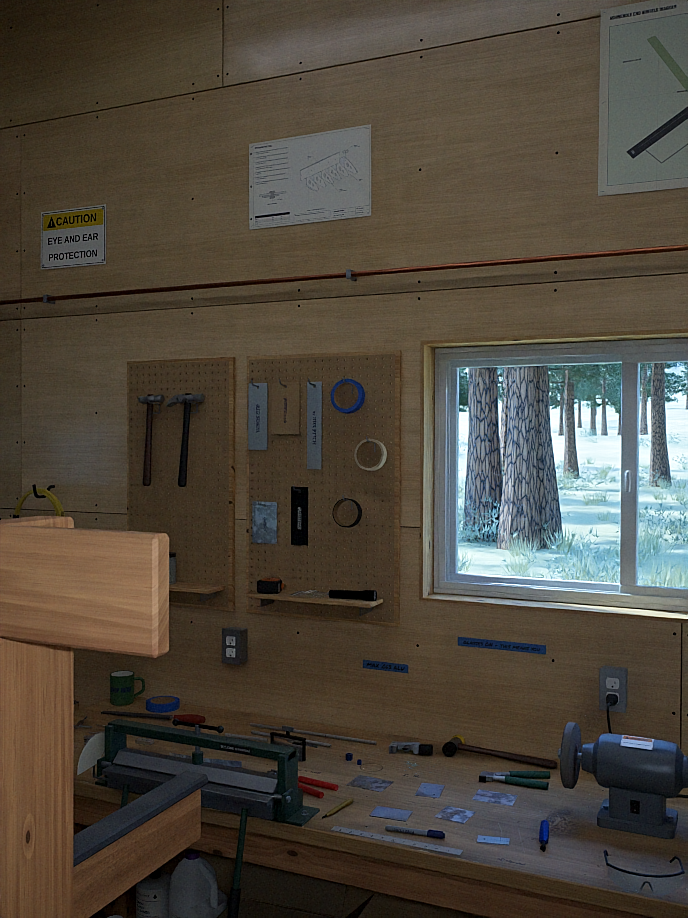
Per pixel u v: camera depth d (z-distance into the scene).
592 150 2.468
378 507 2.718
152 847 0.953
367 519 2.733
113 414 3.158
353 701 2.785
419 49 2.673
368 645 2.762
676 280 2.381
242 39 2.924
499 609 2.590
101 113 3.166
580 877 1.823
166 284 3.059
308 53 2.825
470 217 2.613
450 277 2.641
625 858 1.908
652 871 1.850
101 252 3.167
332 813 2.118
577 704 2.500
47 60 3.265
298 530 2.822
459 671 2.642
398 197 2.706
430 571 2.747
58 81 3.245
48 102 3.265
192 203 3.012
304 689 2.855
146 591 0.645
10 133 3.343
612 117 2.442
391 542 2.702
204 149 2.990
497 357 2.680
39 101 3.282
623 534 2.543
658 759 2.022
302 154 2.835
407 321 2.698
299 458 2.828
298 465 2.830
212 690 2.999
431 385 2.739
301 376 2.822
